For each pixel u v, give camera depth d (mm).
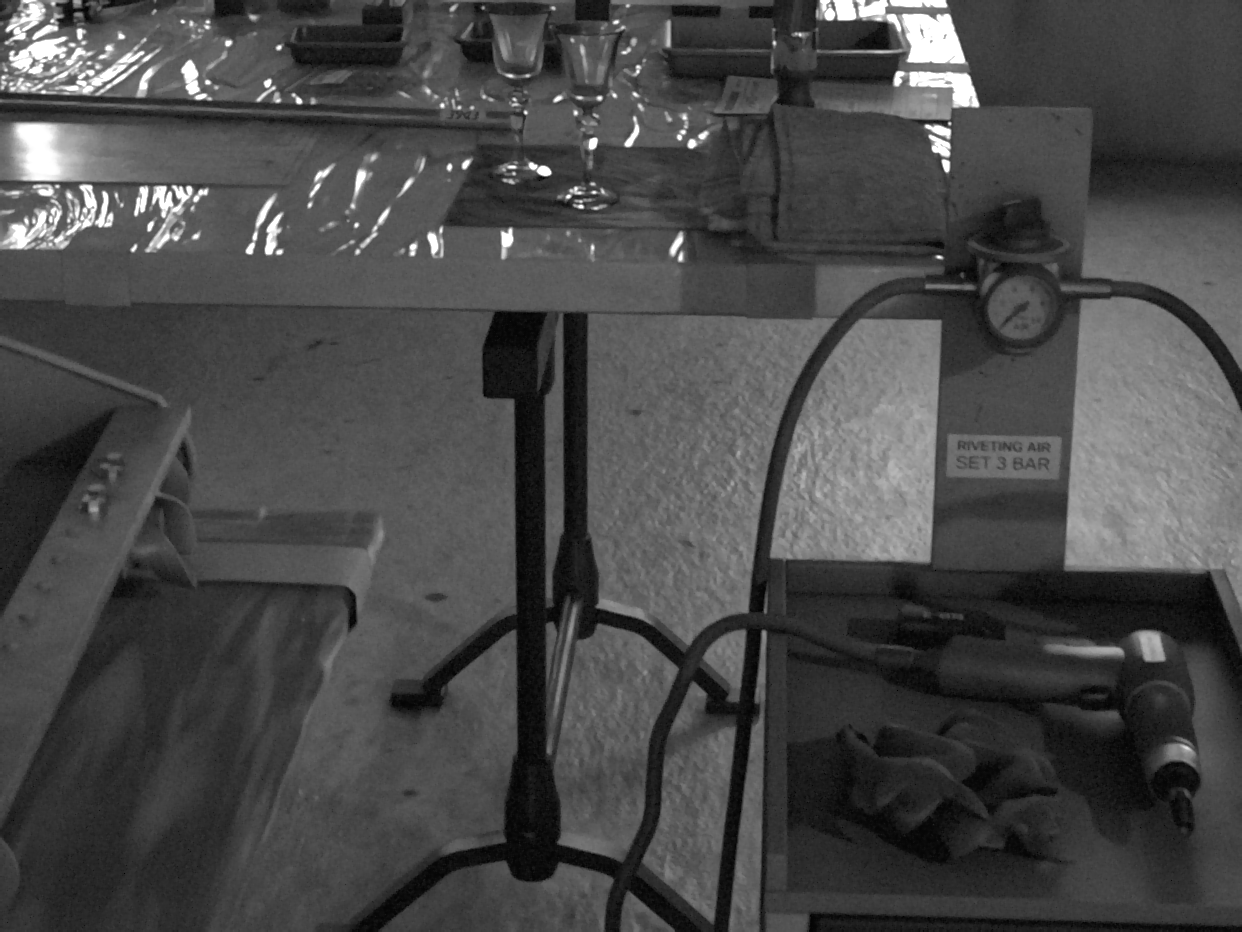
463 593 3376
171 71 2617
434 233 2052
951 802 1533
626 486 3744
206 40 2765
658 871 2698
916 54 2719
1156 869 1514
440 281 1992
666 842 2756
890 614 1856
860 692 1735
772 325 4474
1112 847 1538
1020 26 5503
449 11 2929
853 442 3923
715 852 2737
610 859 2492
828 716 1700
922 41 2784
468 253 1999
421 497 3698
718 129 2394
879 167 2053
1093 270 4802
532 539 2395
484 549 3518
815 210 2014
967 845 1503
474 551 3511
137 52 2704
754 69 2595
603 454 3868
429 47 2739
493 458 3849
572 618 2926
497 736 2989
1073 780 1618
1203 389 4166
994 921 1486
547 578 3425
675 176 2224
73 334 4403
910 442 3925
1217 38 5491
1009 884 1496
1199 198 5298
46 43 2744
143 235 2041
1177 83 5524
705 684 3040
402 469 3804
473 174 2226
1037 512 1854
